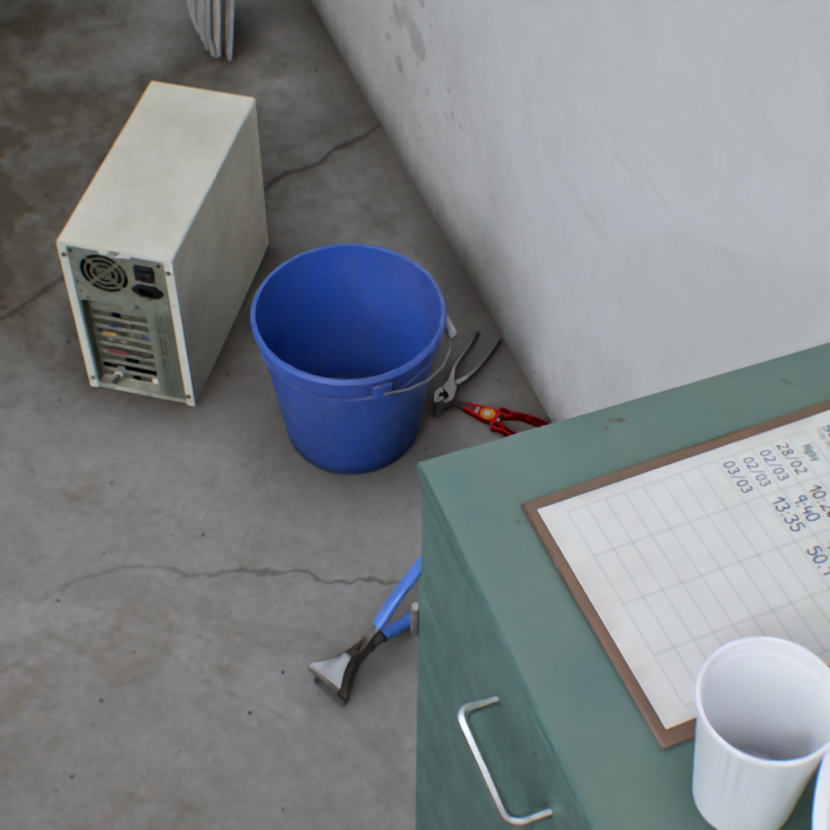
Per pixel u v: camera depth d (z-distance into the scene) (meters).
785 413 1.237
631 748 1.038
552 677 1.074
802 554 1.138
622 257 1.955
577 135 1.988
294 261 2.278
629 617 1.101
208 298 2.385
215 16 2.961
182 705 2.073
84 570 2.218
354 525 2.273
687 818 1.005
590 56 1.880
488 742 1.234
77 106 2.925
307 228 2.702
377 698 2.081
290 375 2.154
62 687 2.090
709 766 0.944
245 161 2.439
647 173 1.814
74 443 2.375
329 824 1.960
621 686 1.070
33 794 1.986
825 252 1.475
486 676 1.174
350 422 2.210
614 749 1.038
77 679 2.099
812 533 1.151
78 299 2.297
